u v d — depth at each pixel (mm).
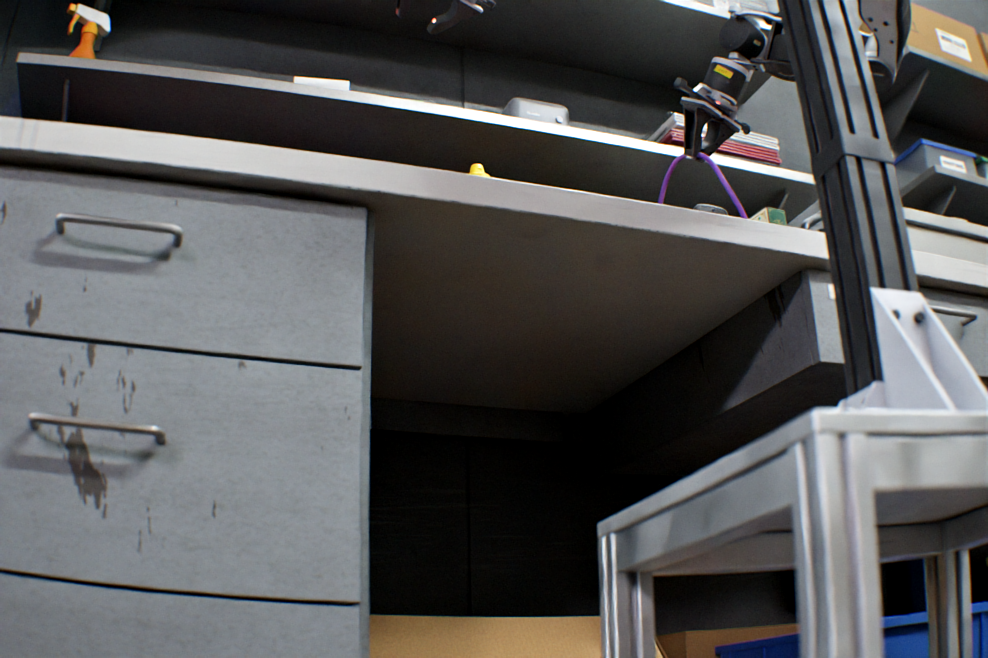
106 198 1026
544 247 1253
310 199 1107
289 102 1746
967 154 2409
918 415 633
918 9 2486
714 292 1399
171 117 1768
